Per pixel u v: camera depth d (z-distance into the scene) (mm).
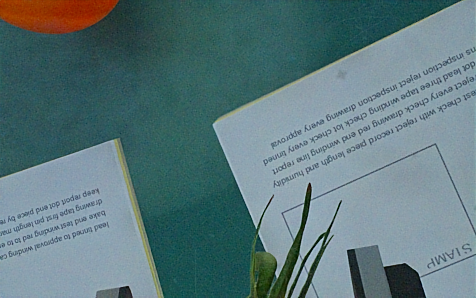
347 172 433
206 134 455
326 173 436
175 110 460
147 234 465
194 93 457
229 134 449
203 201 456
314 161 437
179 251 460
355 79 431
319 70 437
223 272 454
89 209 472
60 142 479
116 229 468
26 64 484
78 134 476
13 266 486
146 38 464
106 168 469
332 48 436
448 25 418
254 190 446
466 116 416
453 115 418
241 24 449
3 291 488
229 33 451
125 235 467
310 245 438
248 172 447
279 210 443
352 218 432
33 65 483
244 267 451
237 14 449
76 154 474
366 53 429
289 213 441
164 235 463
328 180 435
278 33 443
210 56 454
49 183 479
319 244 437
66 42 477
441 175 420
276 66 444
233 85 451
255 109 445
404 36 424
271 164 443
